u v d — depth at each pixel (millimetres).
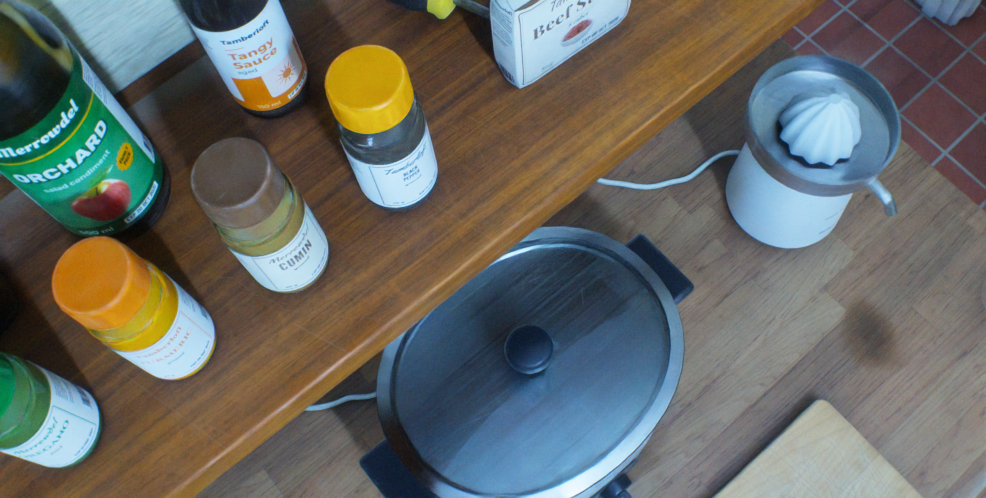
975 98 2111
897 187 1032
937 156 2051
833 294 982
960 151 2053
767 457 895
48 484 424
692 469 913
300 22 534
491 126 495
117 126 419
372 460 788
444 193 479
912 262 992
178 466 425
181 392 441
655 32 515
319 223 476
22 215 490
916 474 894
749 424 928
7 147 368
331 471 934
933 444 905
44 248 480
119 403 440
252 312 457
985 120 2084
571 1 462
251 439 436
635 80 502
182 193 489
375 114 386
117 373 447
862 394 933
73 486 423
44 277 473
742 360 957
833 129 836
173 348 406
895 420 919
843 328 965
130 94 520
